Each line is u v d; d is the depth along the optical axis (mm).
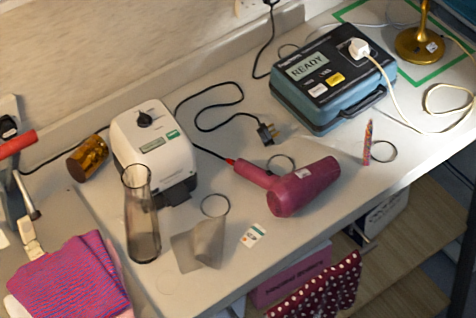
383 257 2519
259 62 2344
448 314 2857
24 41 1931
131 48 2136
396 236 2571
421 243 2551
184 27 2211
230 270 1875
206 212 1988
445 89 2254
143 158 1914
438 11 2731
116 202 2015
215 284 1850
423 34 2327
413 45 2332
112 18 2052
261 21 2348
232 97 2252
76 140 2147
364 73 2157
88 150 2037
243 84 2285
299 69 2170
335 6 2507
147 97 2224
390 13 2479
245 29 2326
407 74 2298
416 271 2889
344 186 2033
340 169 2070
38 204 1993
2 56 1915
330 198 2008
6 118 1966
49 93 2048
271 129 2168
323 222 1960
